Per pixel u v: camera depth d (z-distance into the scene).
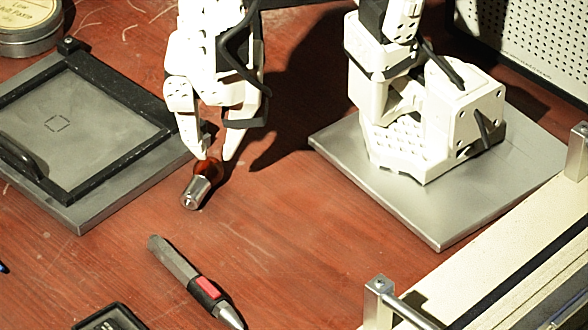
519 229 0.925
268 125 1.126
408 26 1.002
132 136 1.097
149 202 1.063
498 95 1.043
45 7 1.196
